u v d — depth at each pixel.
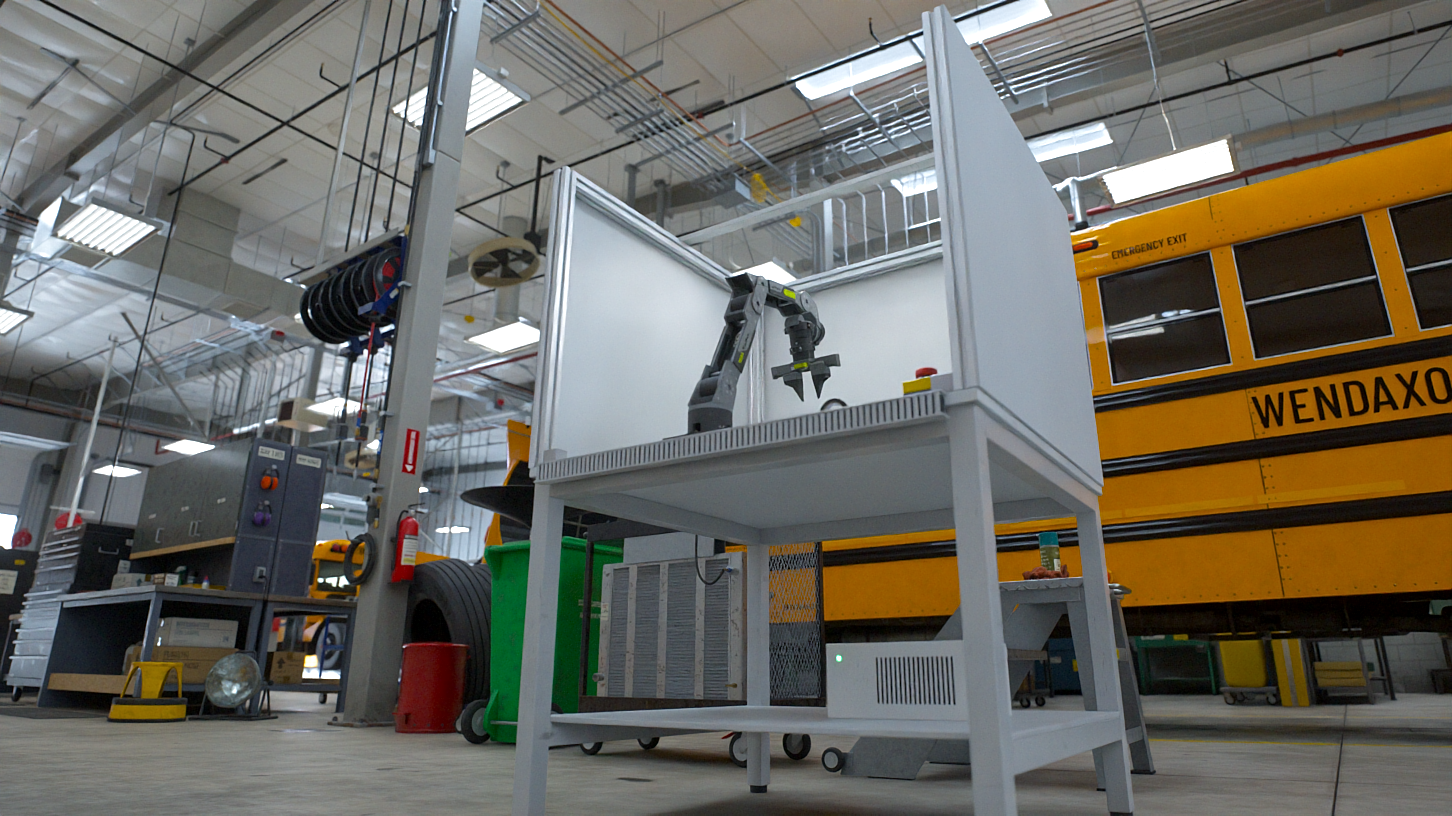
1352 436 3.914
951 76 1.581
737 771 2.903
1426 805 1.993
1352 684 7.722
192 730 4.418
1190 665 12.199
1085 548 2.060
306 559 6.574
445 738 4.219
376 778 2.600
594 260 2.254
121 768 2.704
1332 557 3.849
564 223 2.120
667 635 3.342
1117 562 4.382
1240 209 4.487
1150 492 4.379
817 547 3.511
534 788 1.715
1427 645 10.700
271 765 2.891
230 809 1.967
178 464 7.074
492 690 4.003
